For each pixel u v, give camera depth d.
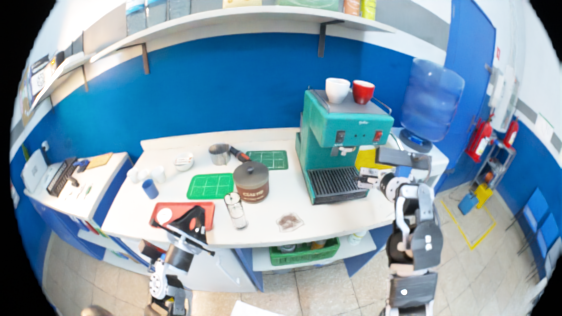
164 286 0.202
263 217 0.513
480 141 1.040
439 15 0.517
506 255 0.765
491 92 0.865
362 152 0.788
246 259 0.580
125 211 0.445
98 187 0.495
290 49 0.633
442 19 0.530
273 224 0.496
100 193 0.480
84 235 0.557
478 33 0.538
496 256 0.844
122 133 0.676
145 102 0.627
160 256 0.266
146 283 0.838
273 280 1.081
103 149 0.686
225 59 0.613
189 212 0.324
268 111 0.790
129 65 0.494
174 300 0.195
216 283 0.762
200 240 0.307
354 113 0.404
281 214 0.526
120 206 0.455
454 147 1.223
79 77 0.374
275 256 0.638
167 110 0.683
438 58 0.691
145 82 0.571
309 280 1.091
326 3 0.410
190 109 0.709
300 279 1.096
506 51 0.549
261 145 0.814
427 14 0.526
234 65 0.636
